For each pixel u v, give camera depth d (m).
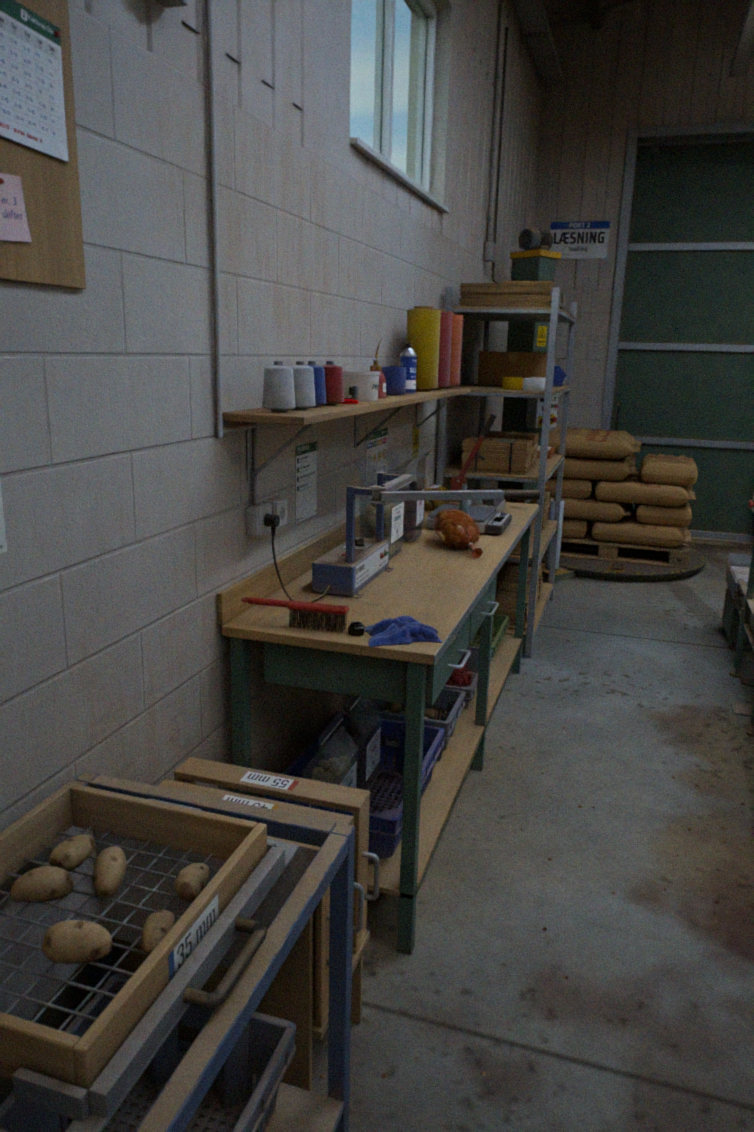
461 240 4.474
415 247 3.618
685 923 2.395
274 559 2.304
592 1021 2.033
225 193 1.981
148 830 1.351
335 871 1.355
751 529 7.423
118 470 1.677
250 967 1.104
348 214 2.788
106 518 1.655
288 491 2.531
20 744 1.477
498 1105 1.799
